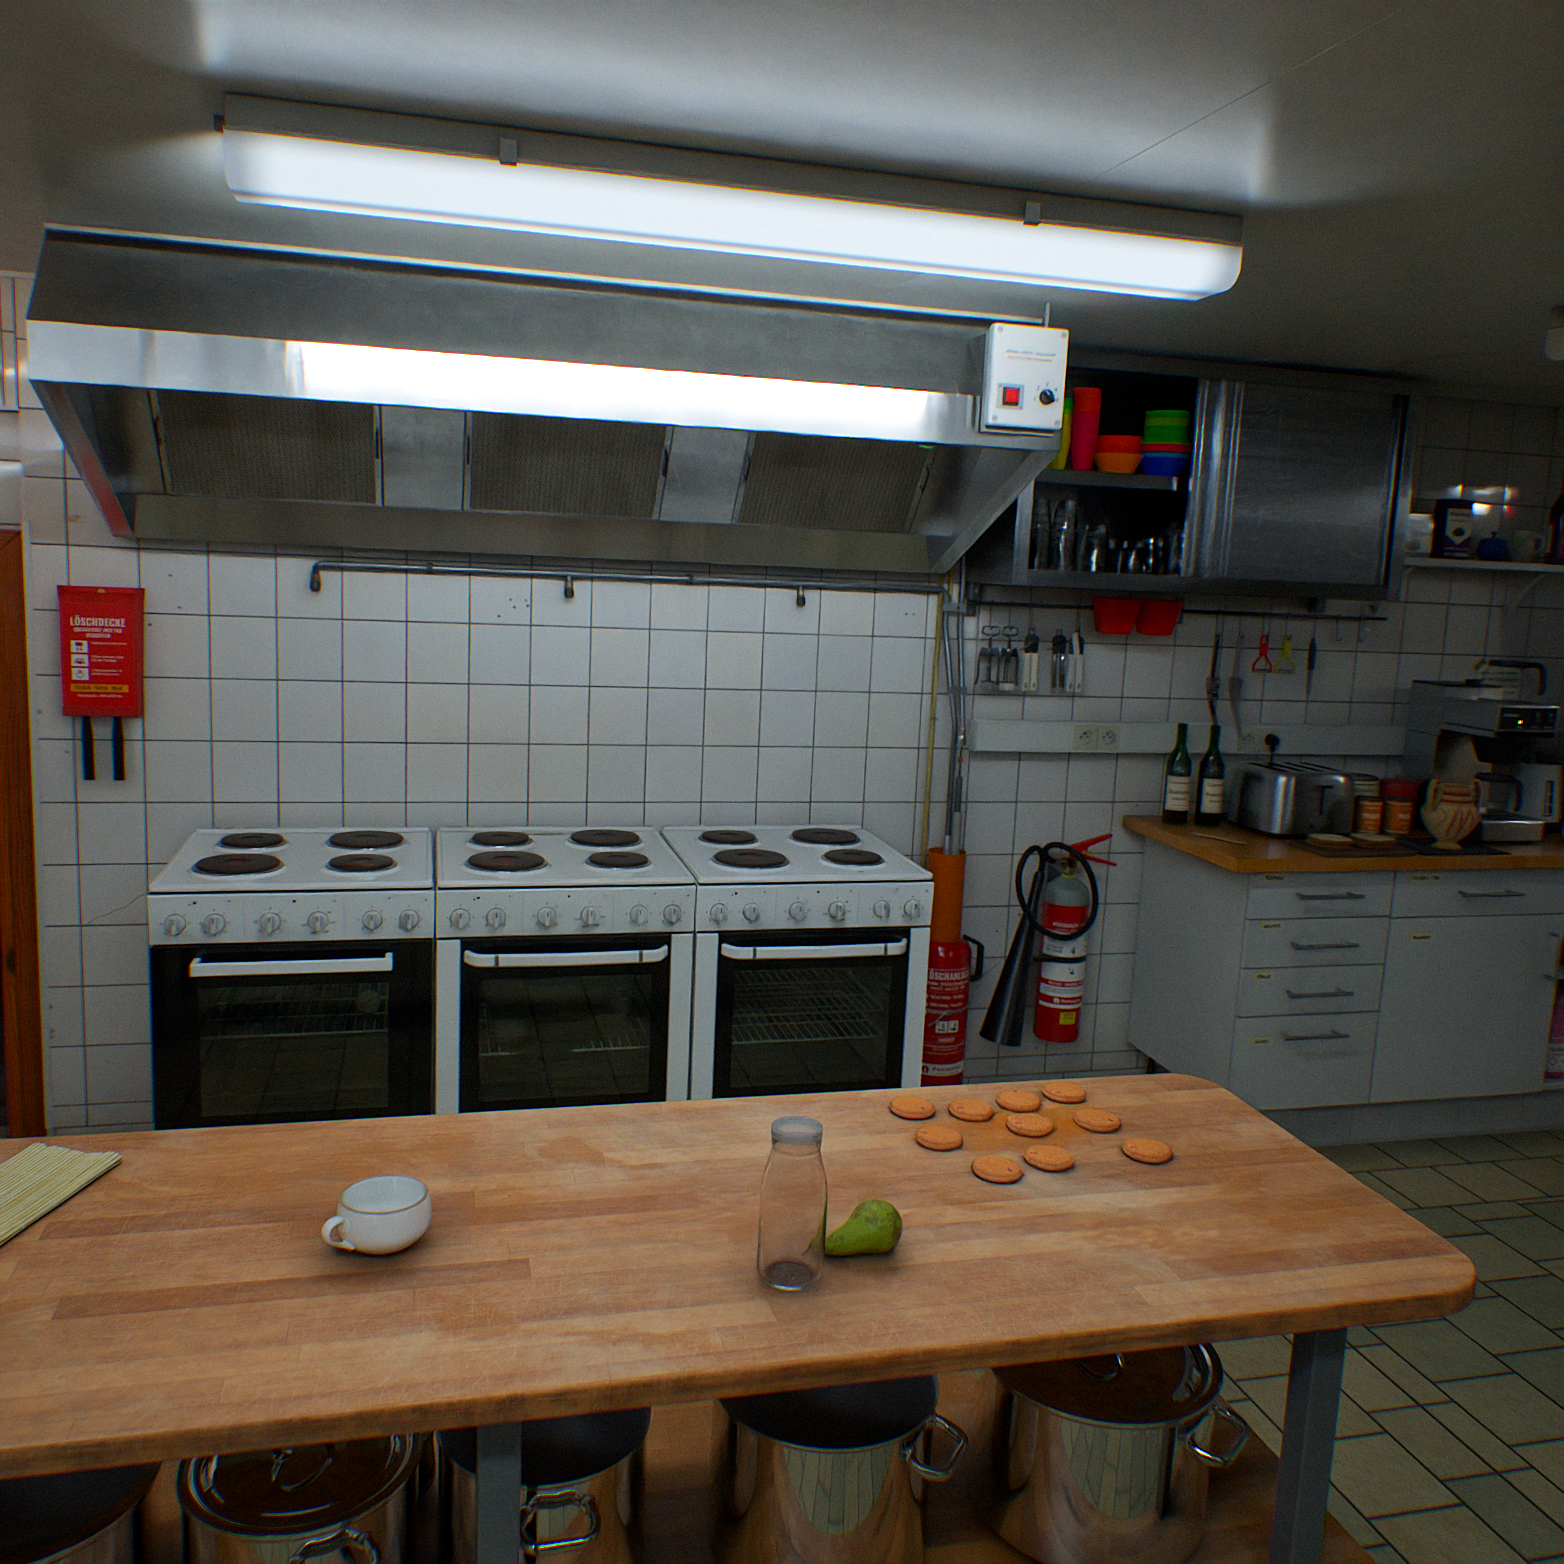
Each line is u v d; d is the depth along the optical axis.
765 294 3.040
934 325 3.143
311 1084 3.272
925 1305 1.385
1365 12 1.425
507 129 1.935
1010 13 1.469
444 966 3.105
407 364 2.738
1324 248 2.429
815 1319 1.350
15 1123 3.545
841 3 1.463
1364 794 4.104
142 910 3.517
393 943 3.070
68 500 3.324
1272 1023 3.747
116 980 3.528
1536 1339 2.963
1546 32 1.455
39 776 3.404
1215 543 3.719
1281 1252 1.528
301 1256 1.425
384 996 3.406
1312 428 3.737
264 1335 1.281
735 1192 1.612
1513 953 3.914
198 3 1.543
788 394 2.938
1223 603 4.150
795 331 3.024
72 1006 3.512
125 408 3.066
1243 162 1.953
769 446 3.436
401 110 1.891
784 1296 1.390
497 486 3.394
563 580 3.649
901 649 3.917
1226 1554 1.686
